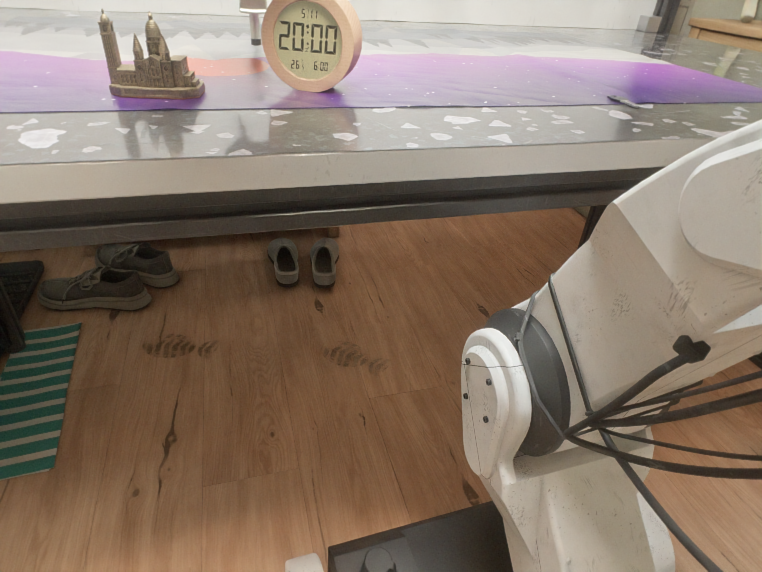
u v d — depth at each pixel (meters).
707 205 0.244
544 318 0.449
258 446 1.091
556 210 2.231
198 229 0.410
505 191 0.488
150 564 0.873
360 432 1.140
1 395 1.160
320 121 0.462
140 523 0.933
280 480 1.025
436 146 0.423
